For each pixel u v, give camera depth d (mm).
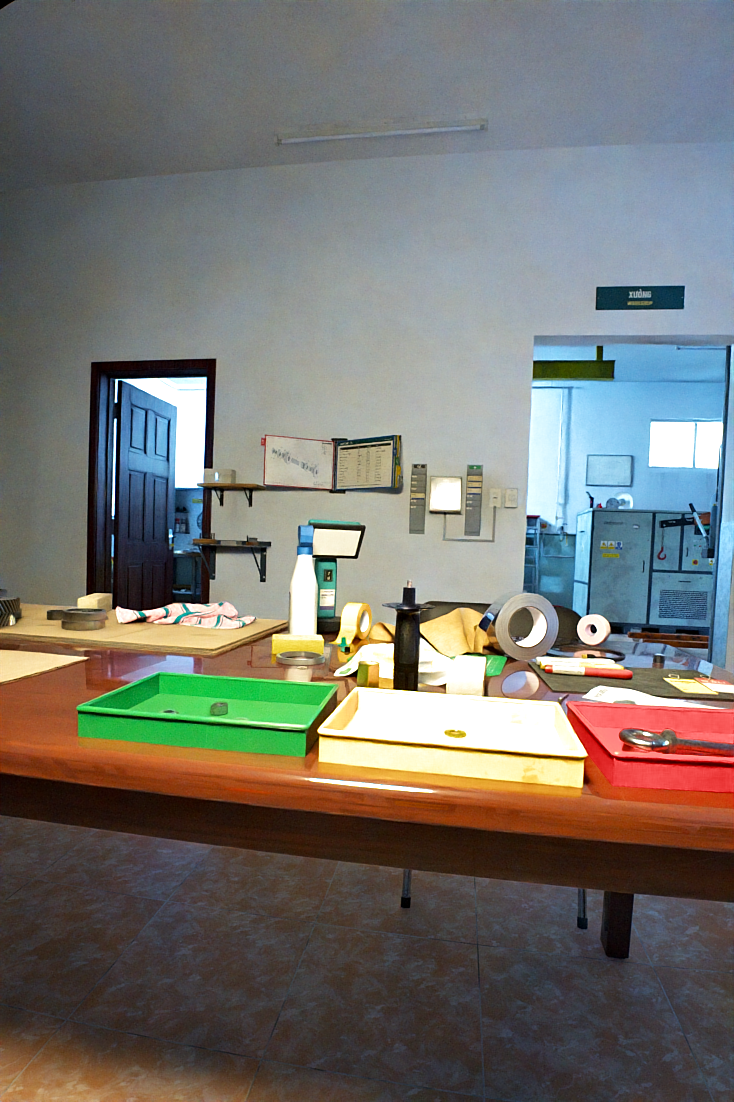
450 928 1399
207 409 3713
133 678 817
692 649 6021
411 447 3548
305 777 497
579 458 7963
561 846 535
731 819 444
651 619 6984
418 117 3130
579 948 1336
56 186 3835
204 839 589
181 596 8940
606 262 3329
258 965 1244
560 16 2462
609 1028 1099
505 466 3468
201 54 2744
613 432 7880
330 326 3591
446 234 3460
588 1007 1154
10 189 3877
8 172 3686
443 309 3482
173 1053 1006
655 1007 1155
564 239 3358
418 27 2564
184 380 8556
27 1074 933
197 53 2738
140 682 680
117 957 1244
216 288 3692
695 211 3242
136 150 3473
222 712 649
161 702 690
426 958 1289
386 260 3521
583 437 7943
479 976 1237
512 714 660
